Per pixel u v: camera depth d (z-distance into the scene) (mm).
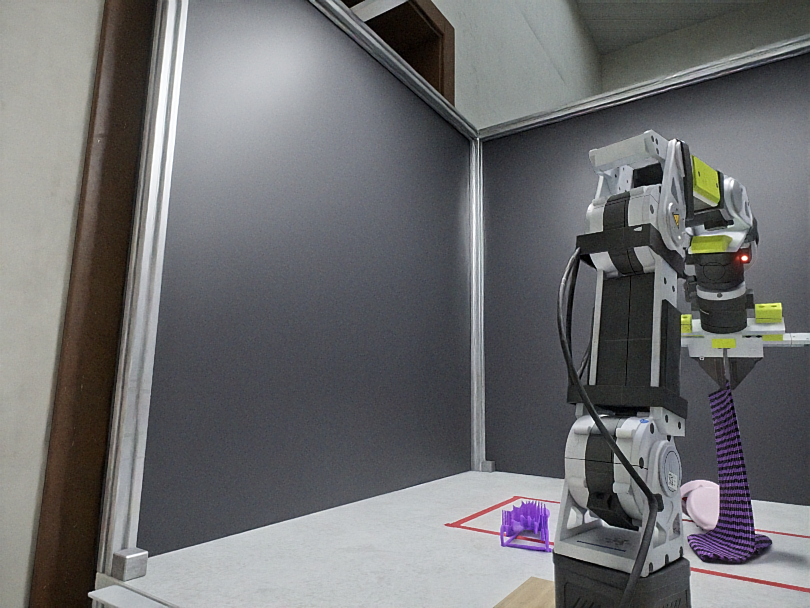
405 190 1239
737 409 1111
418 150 1305
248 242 835
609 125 1357
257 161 864
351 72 1099
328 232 998
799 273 1085
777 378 1080
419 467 1196
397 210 1204
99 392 662
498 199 1510
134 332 640
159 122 690
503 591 569
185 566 632
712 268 683
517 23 2170
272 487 837
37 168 633
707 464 1127
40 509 608
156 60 714
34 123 635
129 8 736
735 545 697
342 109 1063
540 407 1351
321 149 1000
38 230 629
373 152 1142
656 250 468
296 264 920
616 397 451
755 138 1166
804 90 1127
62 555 613
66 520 619
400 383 1159
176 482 701
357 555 683
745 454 1092
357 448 1019
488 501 1022
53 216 644
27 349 610
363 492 1024
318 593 556
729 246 664
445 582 593
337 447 971
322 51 1025
